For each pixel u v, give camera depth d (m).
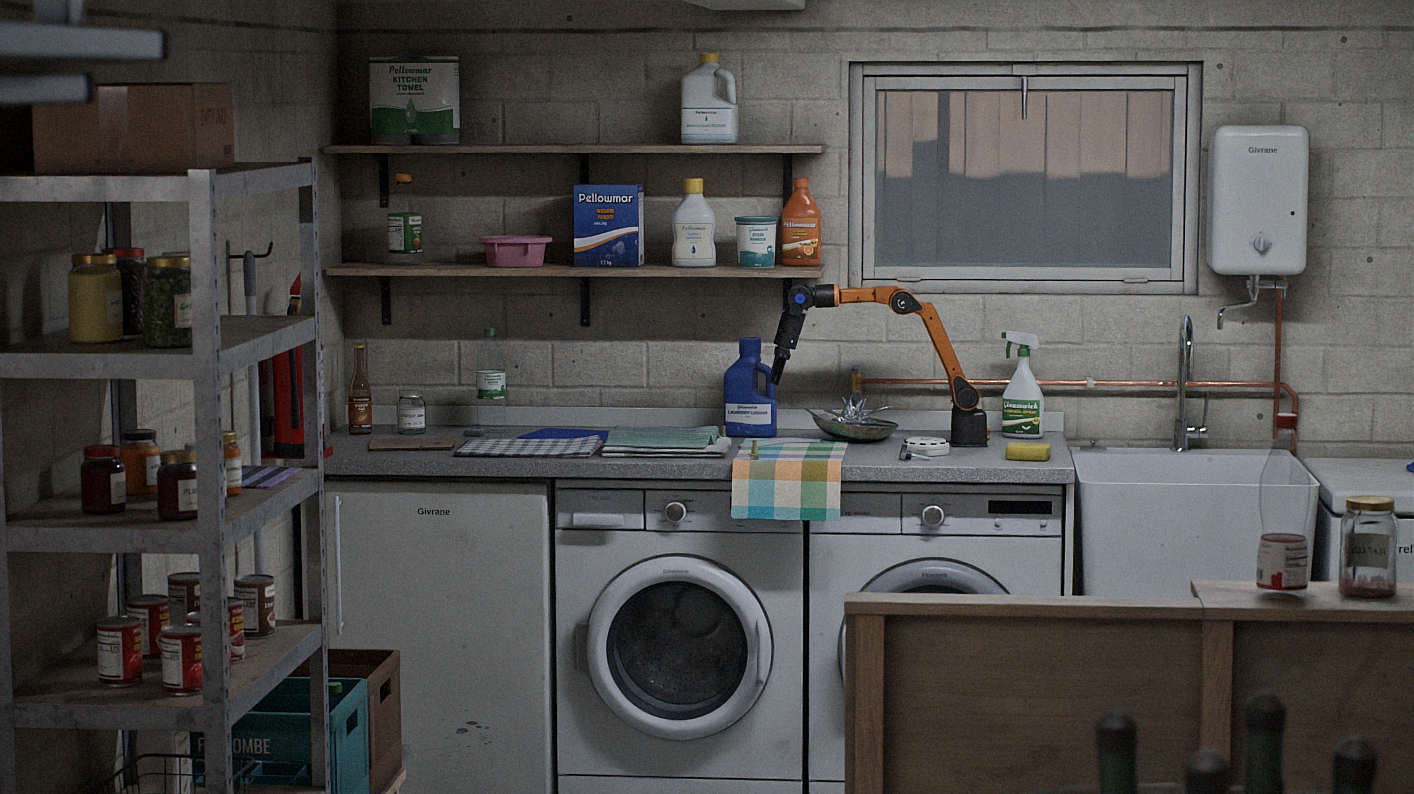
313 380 4.822
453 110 6.439
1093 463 6.423
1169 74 6.453
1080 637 3.940
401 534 6.119
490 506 6.089
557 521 6.105
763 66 6.498
